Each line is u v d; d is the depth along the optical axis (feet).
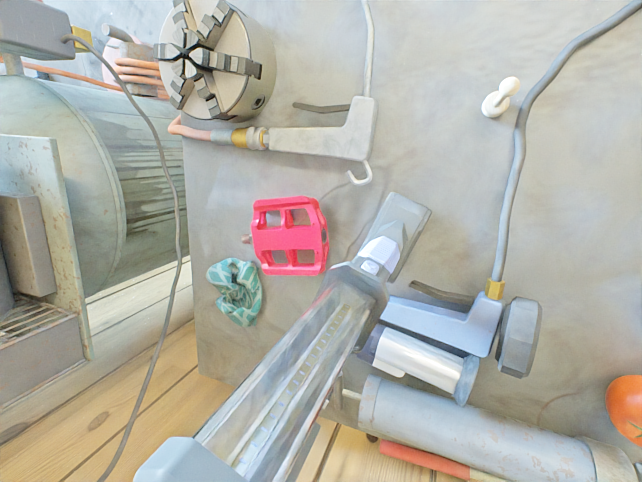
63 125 1.624
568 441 1.118
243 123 1.389
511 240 1.123
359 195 1.281
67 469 1.449
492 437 1.142
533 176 1.054
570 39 0.942
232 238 1.560
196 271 1.698
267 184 1.419
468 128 1.087
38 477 1.416
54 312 1.517
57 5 5.297
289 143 1.251
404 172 1.197
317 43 1.198
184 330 2.499
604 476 1.023
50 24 1.444
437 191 1.172
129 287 3.156
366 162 1.198
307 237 1.315
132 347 2.261
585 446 1.105
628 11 0.869
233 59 1.103
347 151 1.181
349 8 1.130
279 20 1.228
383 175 1.228
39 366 1.331
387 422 1.254
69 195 1.606
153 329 2.481
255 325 1.641
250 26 1.131
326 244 1.347
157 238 2.070
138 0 4.733
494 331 1.077
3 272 1.339
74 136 1.631
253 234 1.407
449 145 1.121
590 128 0.974
